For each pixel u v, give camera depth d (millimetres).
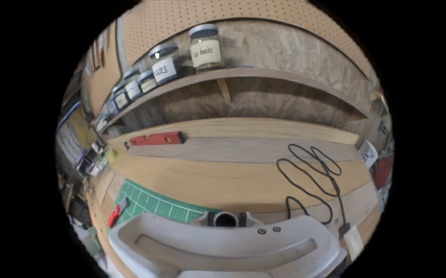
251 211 176
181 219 173
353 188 102
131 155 376
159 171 281
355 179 114
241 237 59
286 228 59
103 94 219
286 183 205
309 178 196
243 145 318
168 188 235
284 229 58
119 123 401
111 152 367
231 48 178
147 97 190
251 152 293
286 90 242
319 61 113
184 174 265
